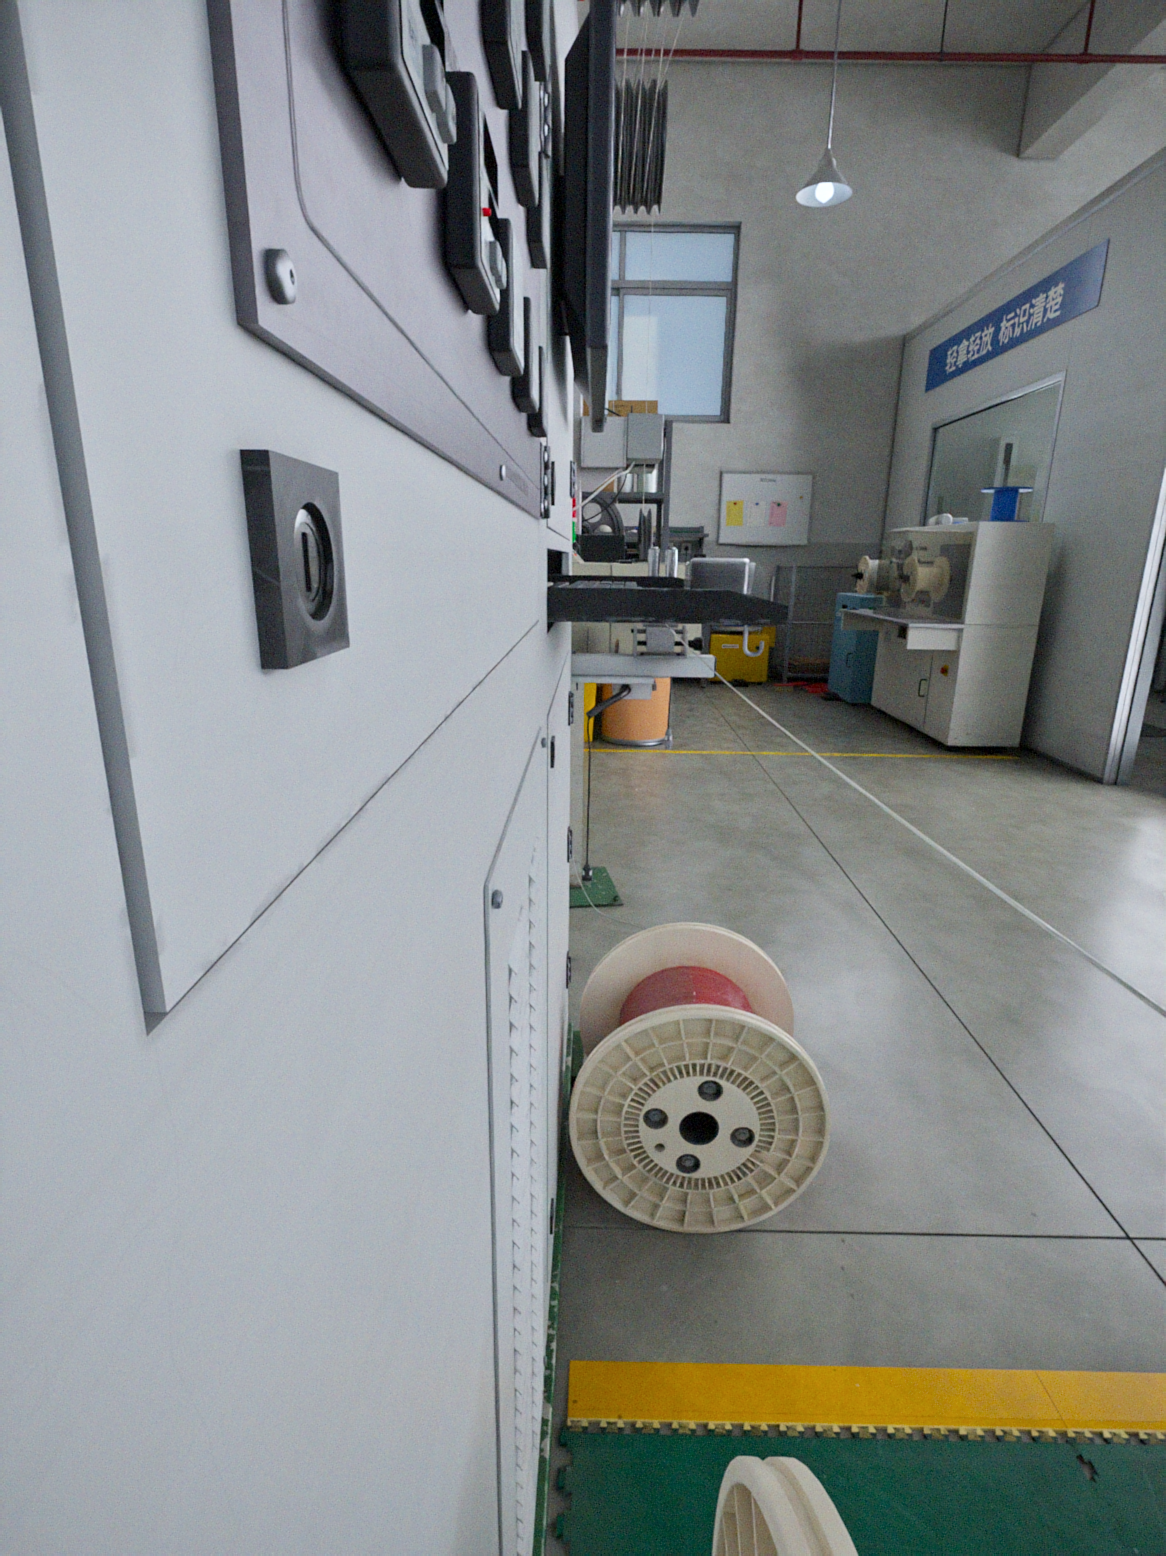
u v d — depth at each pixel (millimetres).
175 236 90
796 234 6337
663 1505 893
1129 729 3795
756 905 2460
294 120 116
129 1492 88
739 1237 1253
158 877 89
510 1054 488
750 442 6760
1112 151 6164
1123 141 6145
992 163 6193
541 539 689
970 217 6293
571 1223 1275
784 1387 1024
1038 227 6308
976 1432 973
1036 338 4546
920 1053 1731
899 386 6623
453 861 285
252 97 103
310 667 136
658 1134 1212
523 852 540
